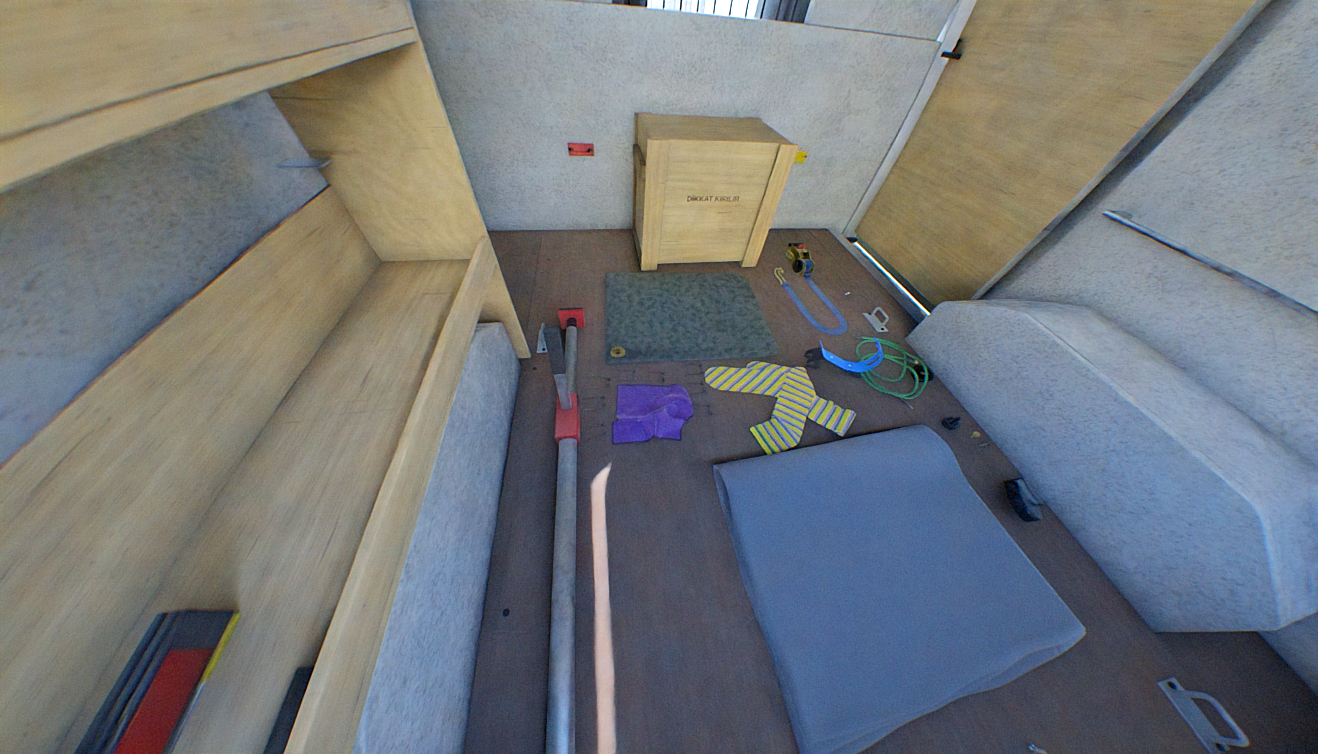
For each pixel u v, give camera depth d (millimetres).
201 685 227
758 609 530
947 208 1089
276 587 272
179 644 218
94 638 224
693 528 614
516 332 781
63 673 207
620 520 615
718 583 558
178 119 151
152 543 263
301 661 244
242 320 349
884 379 894
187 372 297
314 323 441
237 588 269
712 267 1207
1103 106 708
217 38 169
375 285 543
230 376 334
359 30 282
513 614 510
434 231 563
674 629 513
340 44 260
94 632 224
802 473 659
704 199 1003
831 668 487
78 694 212
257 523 303
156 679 203
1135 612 563
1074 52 739
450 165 489
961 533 632
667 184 949
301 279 425
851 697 466
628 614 521
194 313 306
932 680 483
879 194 1357
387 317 496
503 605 517
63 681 207
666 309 1025
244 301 353
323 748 202
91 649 222
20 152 104
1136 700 482
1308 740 452
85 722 209
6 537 191
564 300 1024
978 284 1013
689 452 716
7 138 102
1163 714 471
